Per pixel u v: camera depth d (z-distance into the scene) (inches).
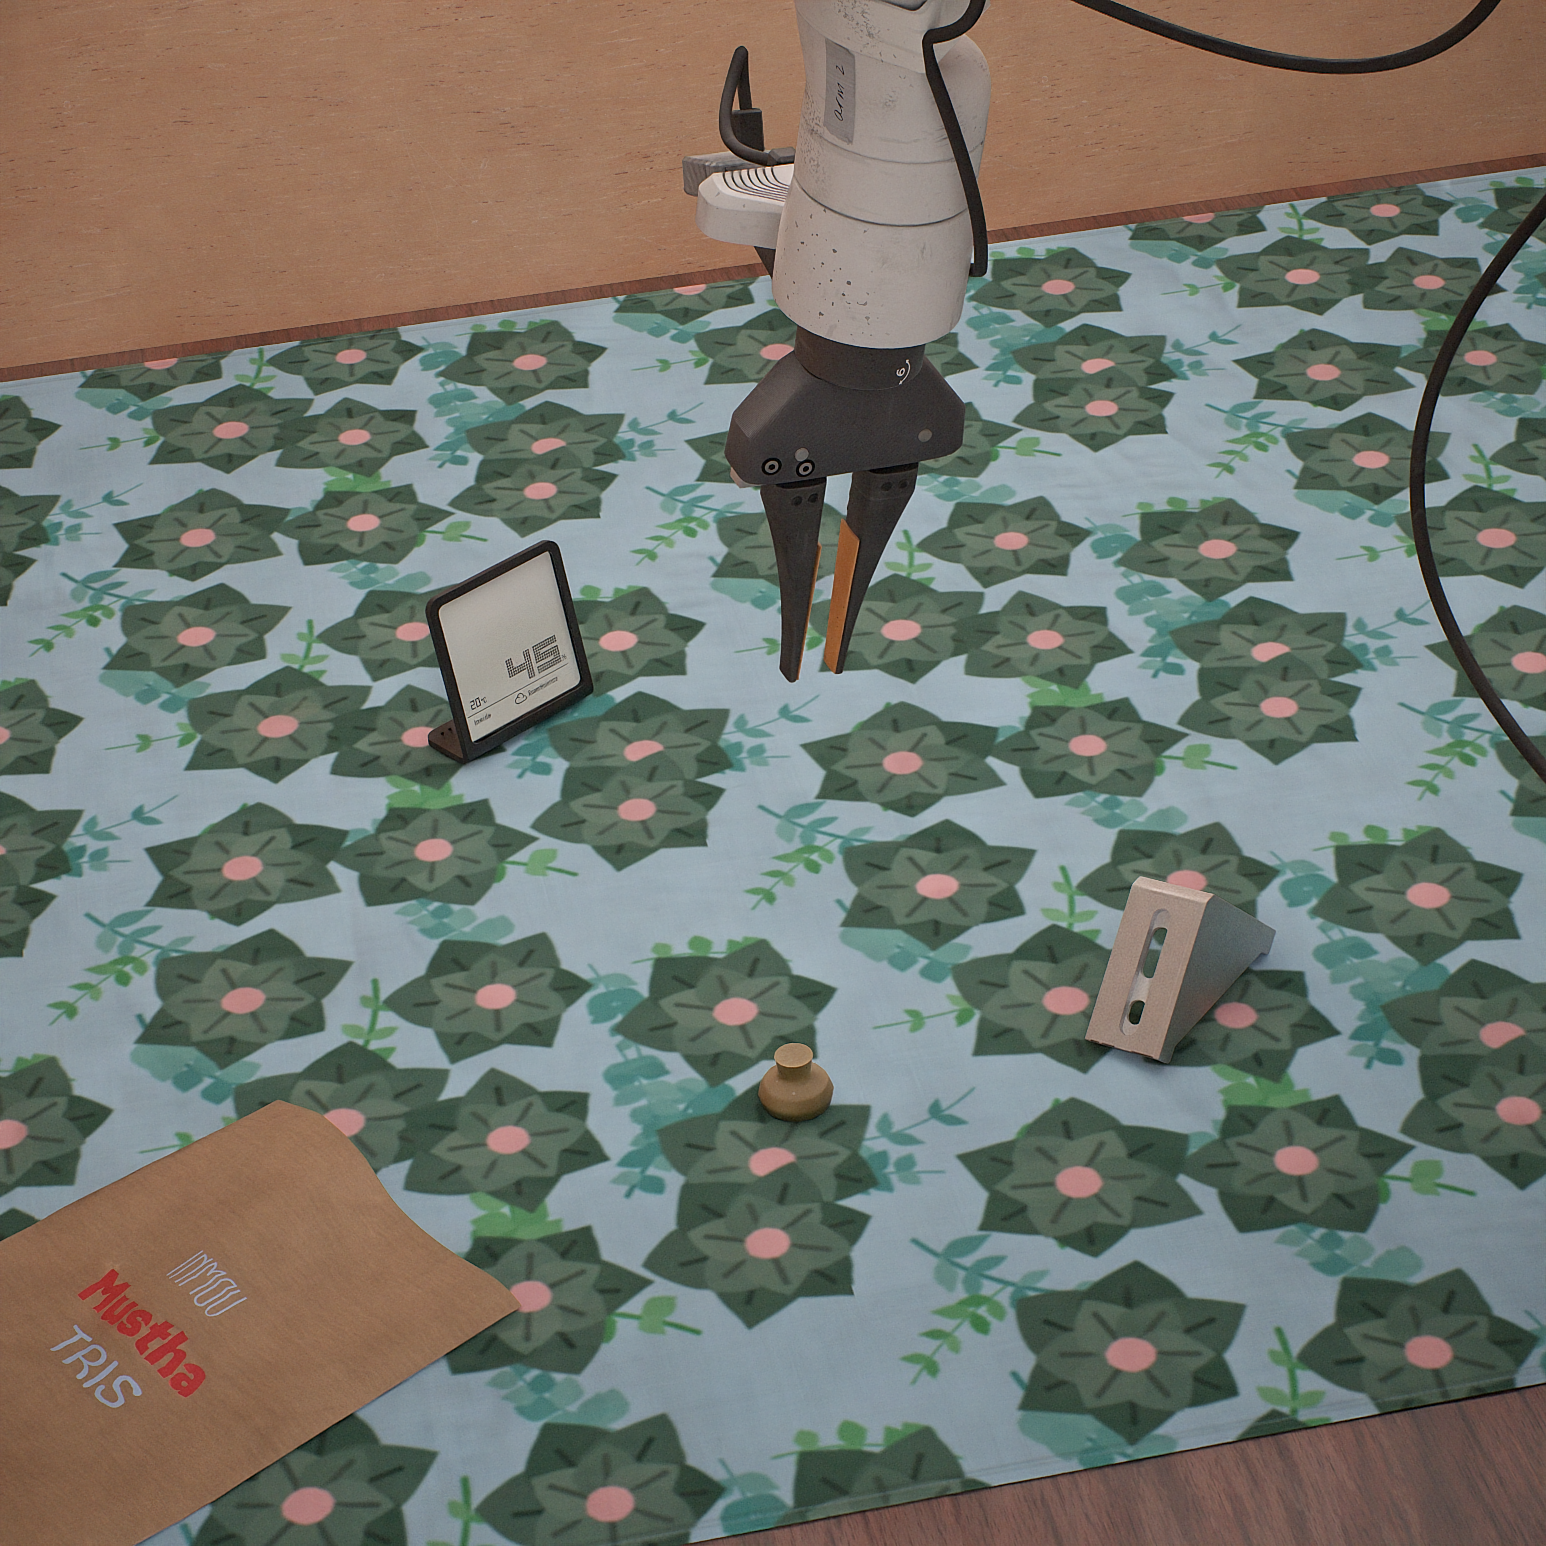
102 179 85.43
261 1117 62.42
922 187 52.41
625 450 82.30
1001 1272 58.65
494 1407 56.71
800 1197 60.46
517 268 88.83
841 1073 63.14
